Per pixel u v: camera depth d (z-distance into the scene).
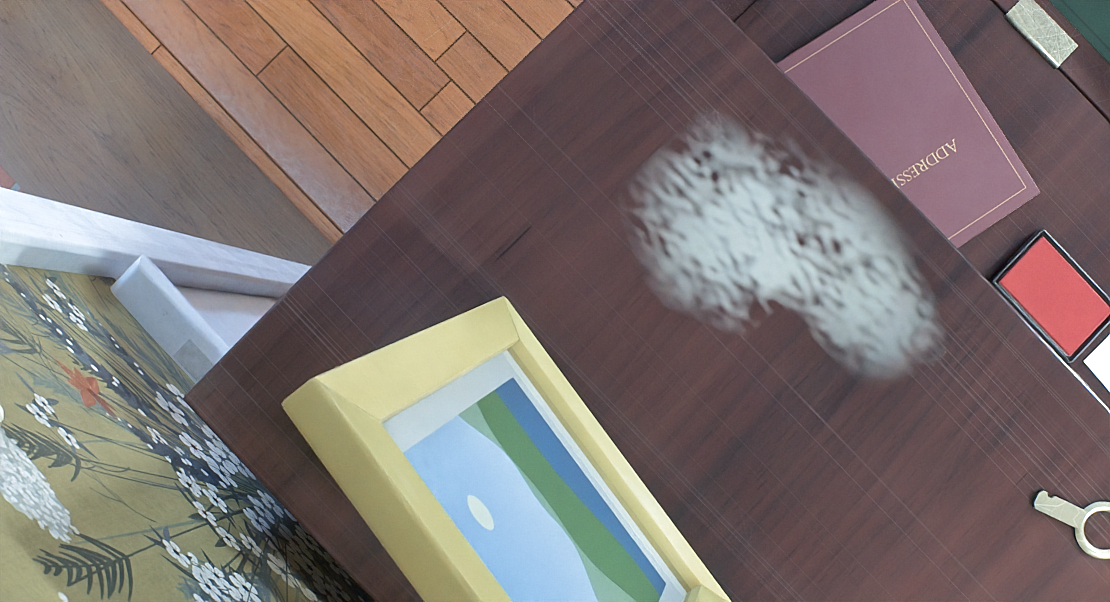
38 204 0.728
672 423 0.573
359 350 0.575
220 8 1.655
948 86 0.864
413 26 1.653
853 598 0.570
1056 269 0.868
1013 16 0.884
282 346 0.576
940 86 0.865
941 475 0.572
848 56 0.866
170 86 1.648
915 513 0.571
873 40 0.866
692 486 0.572
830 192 0.576
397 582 0.572
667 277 0.575
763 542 0.571
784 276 0.575
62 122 1.641
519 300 0.576
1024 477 0.571
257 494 0.677
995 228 0.879
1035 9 0.884
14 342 0.553
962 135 0.863
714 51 0.579
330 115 1.650
